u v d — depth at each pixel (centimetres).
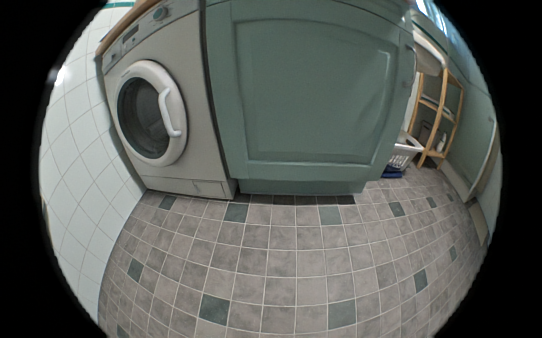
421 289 18.1
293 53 26.3
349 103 32.4
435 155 63.9
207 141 43.9
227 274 38.1
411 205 51.9
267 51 26.5
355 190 61.0
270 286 35.3
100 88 23.8
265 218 56.1
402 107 28.9
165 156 43.7
